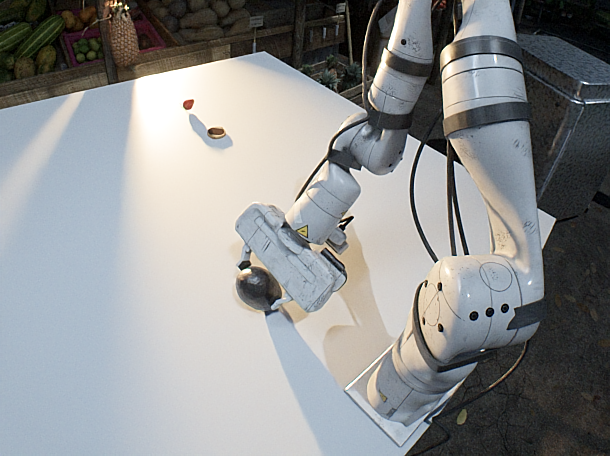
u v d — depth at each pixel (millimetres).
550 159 1400
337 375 396
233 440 300
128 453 261
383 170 469
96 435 272
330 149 479
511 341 211
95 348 387
